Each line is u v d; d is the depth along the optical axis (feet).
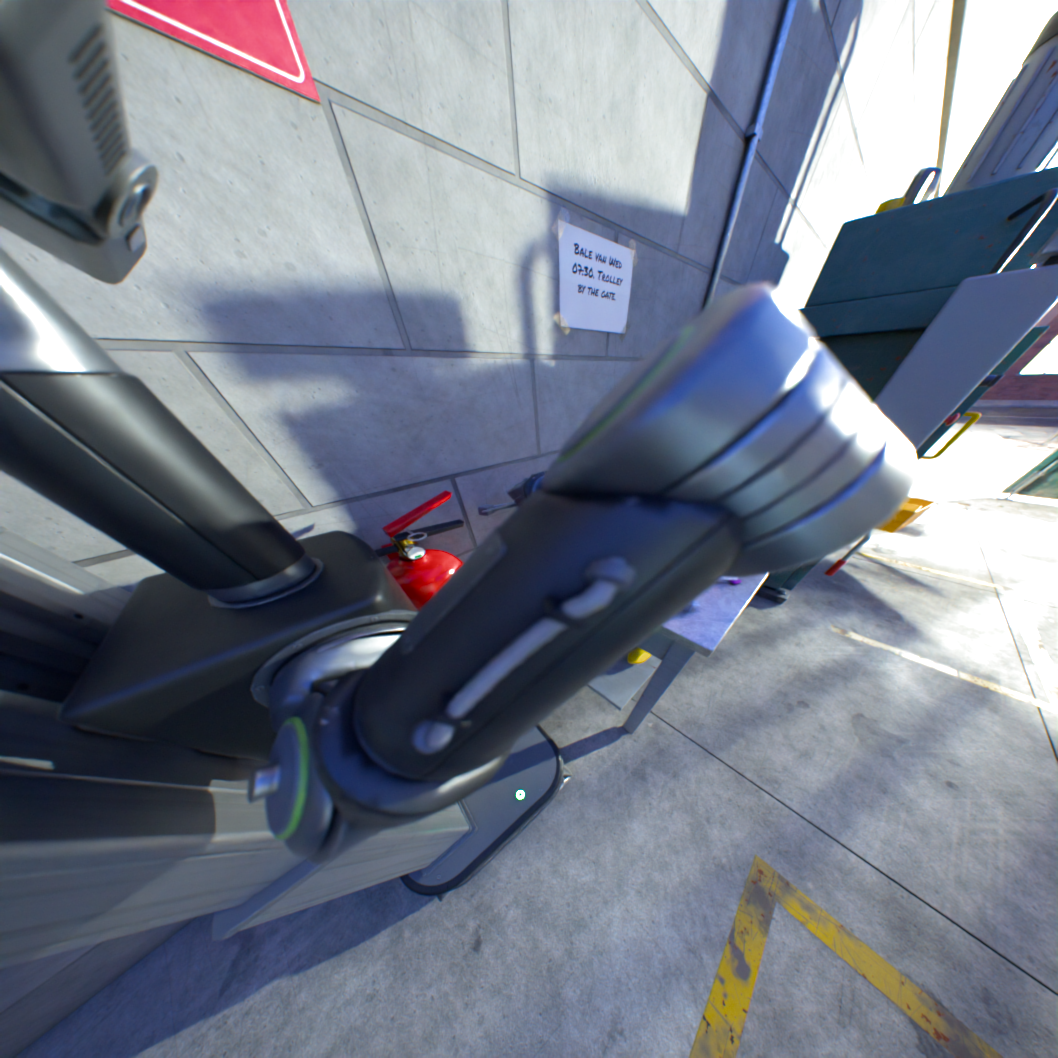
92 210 0.341
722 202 2.043
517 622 0.284
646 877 2.322
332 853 0.374
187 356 0.887
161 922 0.656
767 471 0.221
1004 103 2.121
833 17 1.860
